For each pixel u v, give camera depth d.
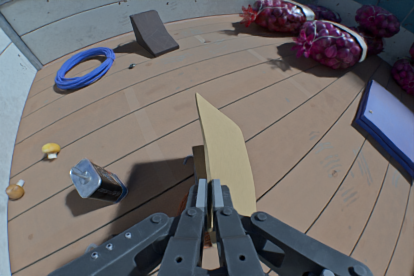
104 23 0.621
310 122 0.458
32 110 0.380
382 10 0.735
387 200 0.317
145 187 0.304
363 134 0.457
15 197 0.211
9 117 0.299
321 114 0.486
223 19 0.953
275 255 0.062
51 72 0.510
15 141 0.304
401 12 0.830
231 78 0.541
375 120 0.438
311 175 0.354
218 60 0.606
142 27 0.561
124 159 0.333
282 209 0.303
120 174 0.311
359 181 0.350
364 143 0.434
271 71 0.600
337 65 0.660
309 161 0.377
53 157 0.291
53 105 0.402
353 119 0.496
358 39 0.572
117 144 0.353
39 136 0.330
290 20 0.783
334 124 0.467
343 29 0.639
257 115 0.450
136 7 0.661
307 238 0.053
